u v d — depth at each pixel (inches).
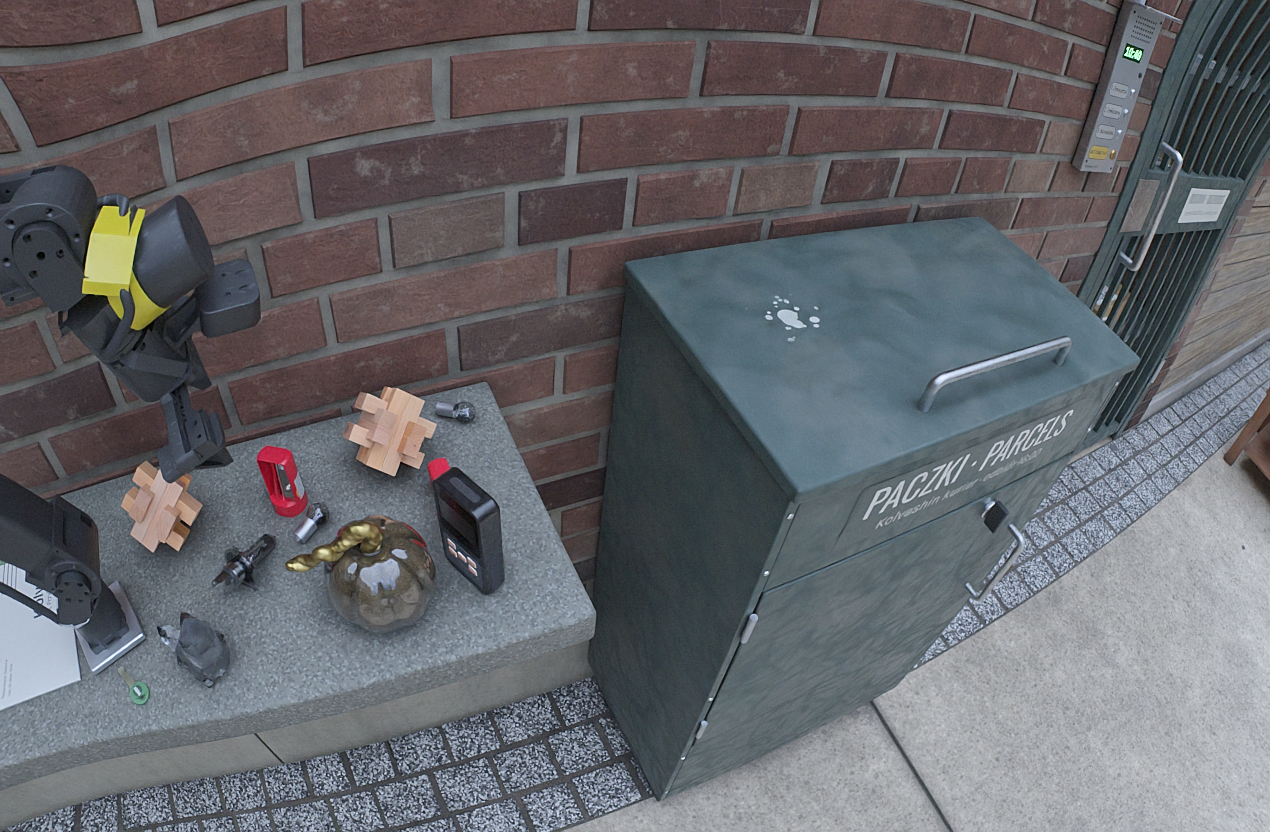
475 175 26.12
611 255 31.73
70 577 17.16
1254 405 105.51
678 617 36.54
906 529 31.55
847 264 33.50
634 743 51.27
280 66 19.51
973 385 28.23
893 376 27.94
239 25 17.58
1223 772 54.17
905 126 33.63
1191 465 89.64
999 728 59.54
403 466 29.22
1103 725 59.33
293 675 22.03
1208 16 36.77
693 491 31.29
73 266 12.12
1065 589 71.85
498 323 31.55
